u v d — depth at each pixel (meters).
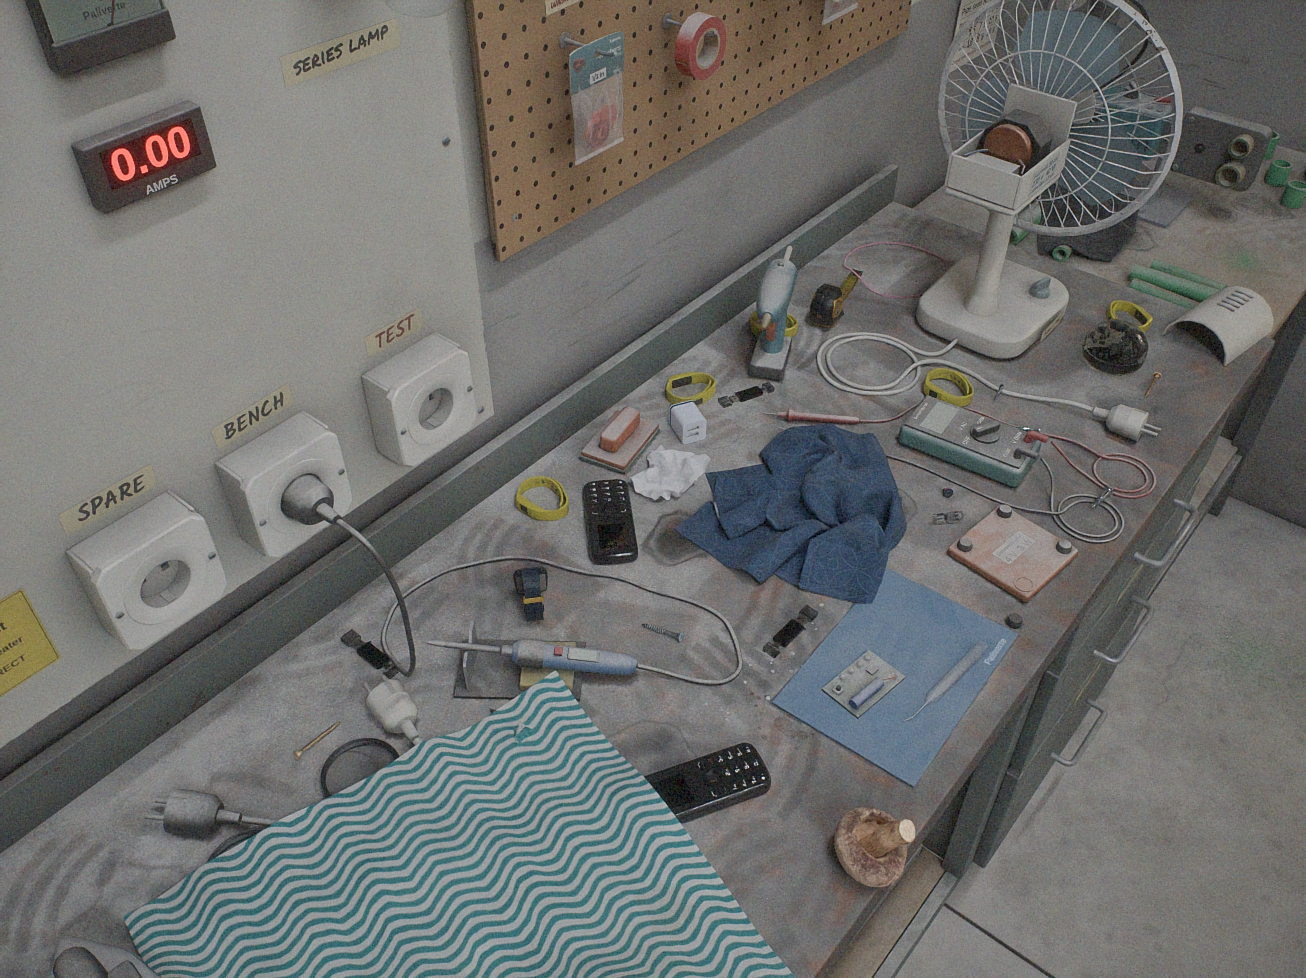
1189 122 1.772
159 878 0.935
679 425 1.332
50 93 0.640
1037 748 1.523
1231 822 1.938
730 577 1.186
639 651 1.113
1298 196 1.868
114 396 0.757
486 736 1.035
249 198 0.772
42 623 0.792
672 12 1.170
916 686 1.079
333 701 1.067
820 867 0.944
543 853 0.941
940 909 1.671
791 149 1.529
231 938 0.894
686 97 1.253
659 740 1.036
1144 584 1.685
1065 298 1.512
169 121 0.688
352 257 0.866
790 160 1.540
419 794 0.982
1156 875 1.866
